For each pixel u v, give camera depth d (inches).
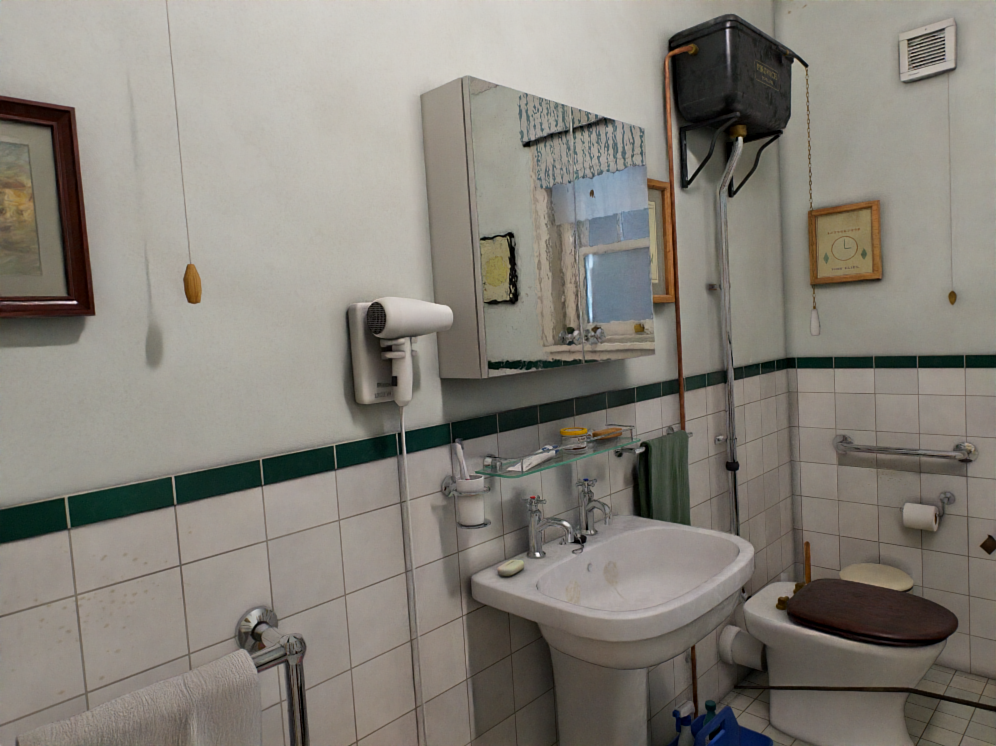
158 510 42.68
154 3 42.78
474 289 55.67
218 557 45.40
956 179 96.10
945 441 99.67
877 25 101.16
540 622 54.99
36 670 38.06
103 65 40.72
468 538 61.78
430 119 57.45
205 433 45.09
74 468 39.65
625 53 80.35
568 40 72.63
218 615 45.40
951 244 96.45
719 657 96.91
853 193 105.50
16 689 37.39
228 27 46.17
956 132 95.60
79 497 39.43
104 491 40.36
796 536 116.26
